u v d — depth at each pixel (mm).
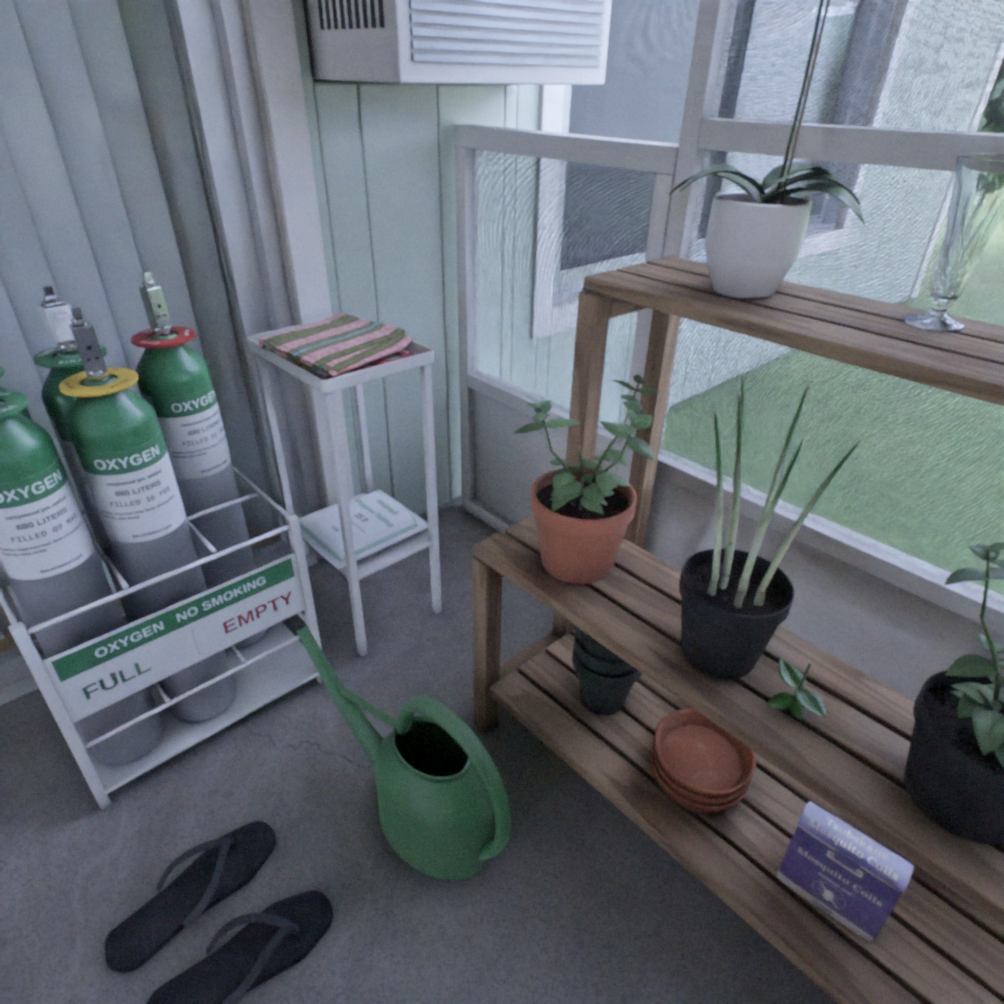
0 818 1114
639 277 976
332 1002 903
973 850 658
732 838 967
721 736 1061
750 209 815
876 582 1100
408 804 976
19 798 1143
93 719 1086
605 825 1118
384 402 1612
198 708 1209
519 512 1754
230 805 1137
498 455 1733
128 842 1081
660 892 1030
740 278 866
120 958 931
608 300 980
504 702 1169
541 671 1227
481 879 1040
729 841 970
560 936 975
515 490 1733
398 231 1445
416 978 928
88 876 1037
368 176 1349
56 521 914
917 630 1079
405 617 1531
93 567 988
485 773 909
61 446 1042
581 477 966
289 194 1244
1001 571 623
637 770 1058
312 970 934
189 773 1186
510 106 1509
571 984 925
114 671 1040
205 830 1099
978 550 625
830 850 837
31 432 872
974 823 644
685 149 1056
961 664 646
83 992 910
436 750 1131
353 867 1052
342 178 1314
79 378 928
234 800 1144
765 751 756
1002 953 853
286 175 1227
